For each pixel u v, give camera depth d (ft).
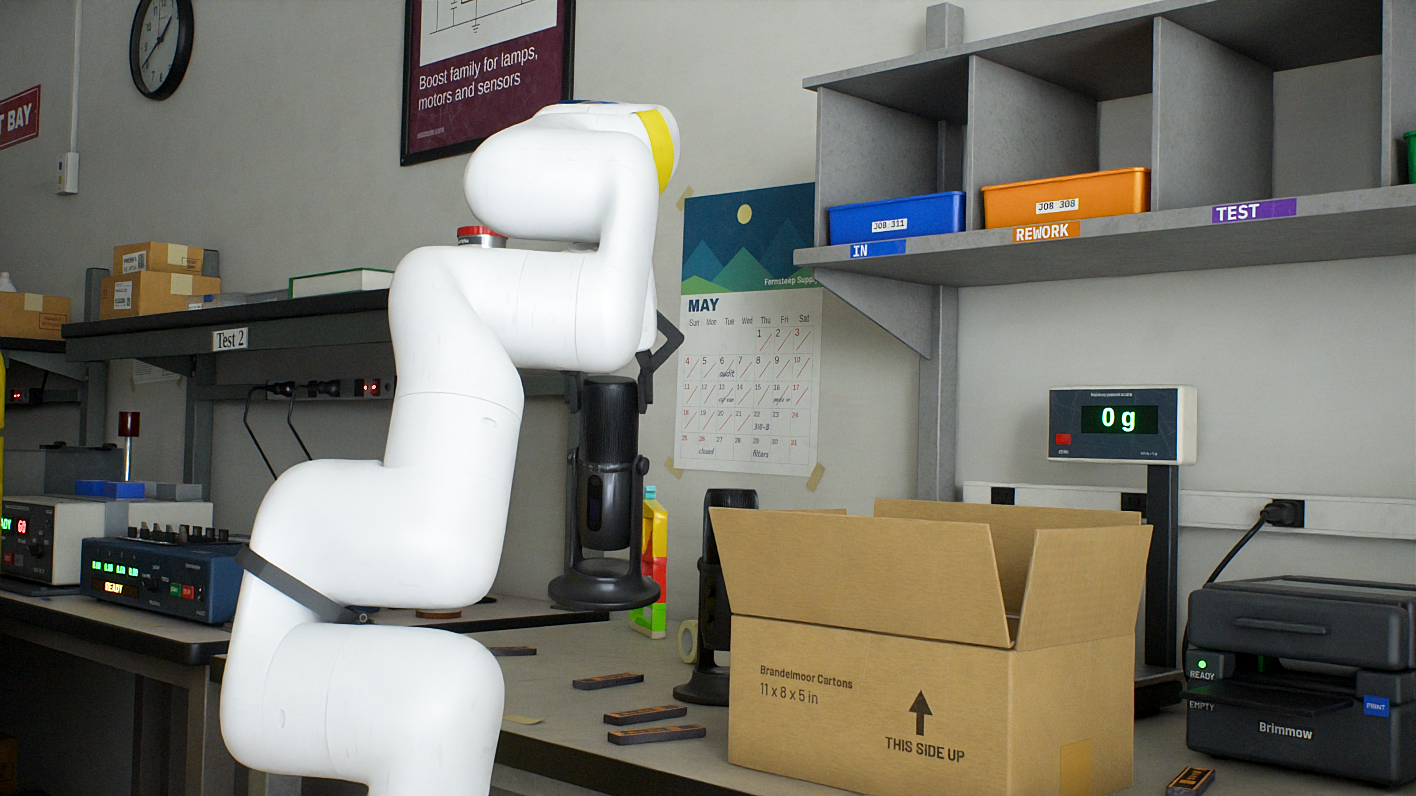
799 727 3.969
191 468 11.291
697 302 7.630
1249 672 4.331
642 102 8.011
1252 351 5.488
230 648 2.914
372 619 6.998
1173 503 5.301
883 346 6.743
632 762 4.139
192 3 12.054
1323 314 5.304
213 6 11.778
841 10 7.012
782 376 7.181
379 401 9.776
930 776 3.671
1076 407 5.516
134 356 9.875
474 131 9.104
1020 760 3.552
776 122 7.286
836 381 6.936
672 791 4.000
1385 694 3.992
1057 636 3.671
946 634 3.648
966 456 6.389
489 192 3.500
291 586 2.962
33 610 7.536
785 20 7.271
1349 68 5.274
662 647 6.534
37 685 13.810
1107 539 3.776
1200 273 5.649
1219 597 4.339
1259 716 4.240
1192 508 5.503
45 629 7.947
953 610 3.609
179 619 7.090
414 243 9.555
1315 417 5.309
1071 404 5.531
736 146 7.479
